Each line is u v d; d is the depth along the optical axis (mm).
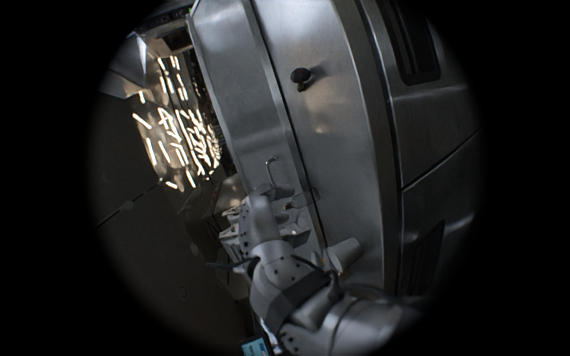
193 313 1408
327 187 383
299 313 100
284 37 293
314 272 139
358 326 72
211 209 5113
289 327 98
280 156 502
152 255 1301
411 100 226
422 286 421
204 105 7831
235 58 458
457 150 303
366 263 320
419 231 298
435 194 294
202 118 7740
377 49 196
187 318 1270
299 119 390
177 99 6382
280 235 187
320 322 93
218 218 4782
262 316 123
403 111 224
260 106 471
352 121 218
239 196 5500
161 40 1314
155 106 3981
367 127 196
